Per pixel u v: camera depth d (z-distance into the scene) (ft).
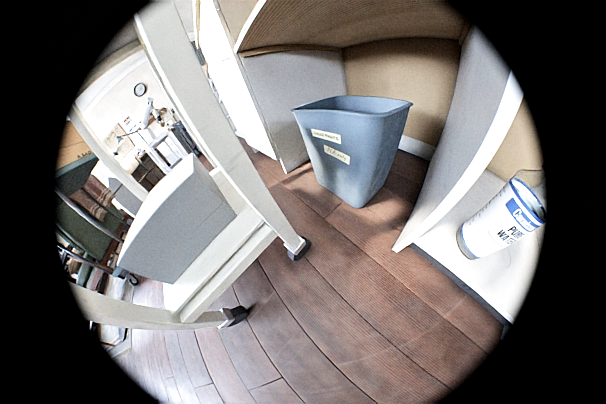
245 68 0.829
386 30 0.455
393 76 1.006
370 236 1.021
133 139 3.284
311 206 1.434
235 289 0.967
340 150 0.864
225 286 0.467
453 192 0.288
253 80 0.958
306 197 1.546
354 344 0.492
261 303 0.849
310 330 0.640
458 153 0.309
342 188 1.206
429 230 0.575
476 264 0.277
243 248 0.537
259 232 0.578
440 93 0.672
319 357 0.476
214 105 0.211
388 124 0.547
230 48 0.614
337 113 0.640
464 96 0.255
